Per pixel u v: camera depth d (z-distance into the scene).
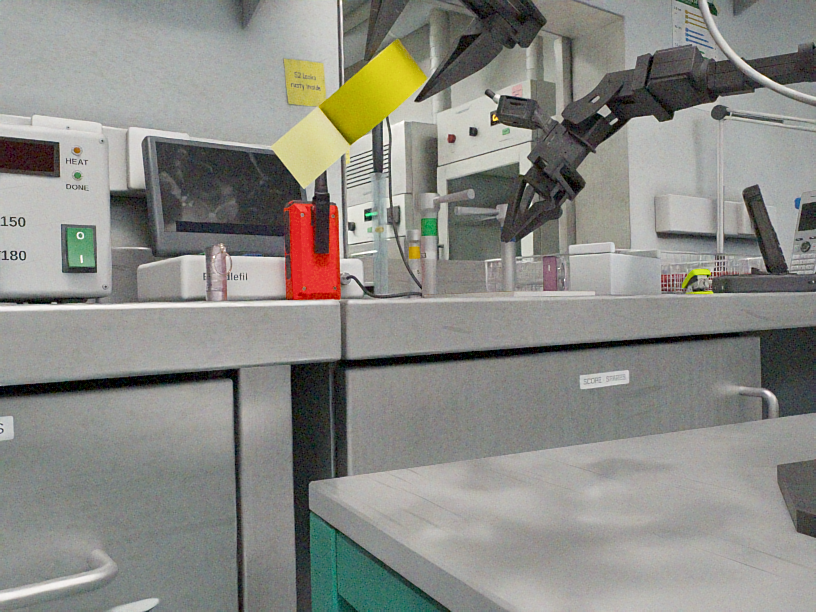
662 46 1.830
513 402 0.579
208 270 0.773
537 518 0.315
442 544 0.283
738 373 0.774
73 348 0.371
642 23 1.784
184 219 0.921
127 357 0.386
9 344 0.354
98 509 0.395
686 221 1.801
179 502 0.421
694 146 1.906
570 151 0.847
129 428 0.405
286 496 0.473
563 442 0.613
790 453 0.433
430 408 0.530
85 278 0.665
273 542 0.467
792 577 0.241
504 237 0.870
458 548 0.278
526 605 0.224
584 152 0.849
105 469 0.398
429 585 0.270
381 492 0.366
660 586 0.236
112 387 0.404
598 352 0.641
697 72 0.757
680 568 0.252
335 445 0.506
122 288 1.025
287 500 0.474
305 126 0.547
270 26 1.196
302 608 0.544
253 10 1.131
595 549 0.273
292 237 0.826
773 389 1.576
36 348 0.361
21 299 0.671
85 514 0.391
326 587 0.371
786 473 0.347
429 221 0.775
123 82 1.057
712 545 0.274
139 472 0.408
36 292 0.641
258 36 1.183
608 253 0.806
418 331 0.500
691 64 0.746
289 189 1.022
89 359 0.375
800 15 2.254
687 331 0.686
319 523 0.378
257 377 0.463
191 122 1.115
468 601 0.245
